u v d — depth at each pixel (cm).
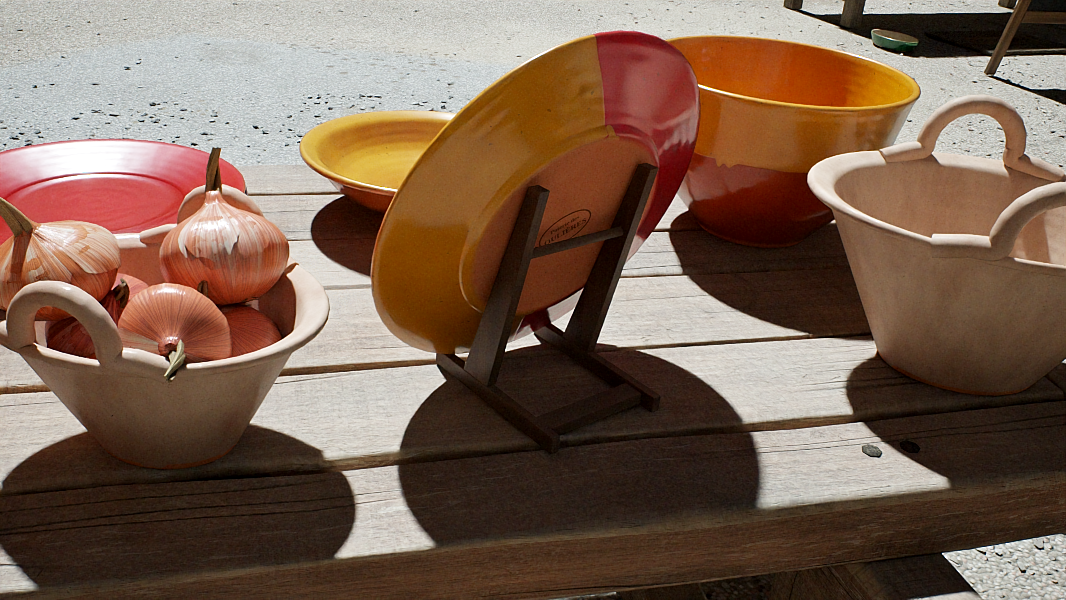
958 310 73.4
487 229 63.4
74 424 66.5
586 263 74.2
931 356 78.0
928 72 399.8
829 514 66.5
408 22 404.8
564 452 68.2
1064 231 84.3
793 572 80.0
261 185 107.7
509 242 65.6
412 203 60.3
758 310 90.1
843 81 109.6
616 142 65.2
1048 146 316.2
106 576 54.4
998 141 316.7
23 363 72.6
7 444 64.0
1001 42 393.4
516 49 377.2
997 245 66.8
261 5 411.3
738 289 93.8
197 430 60.1
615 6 474.4
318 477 63.6
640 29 430.3
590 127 63.2
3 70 298.8
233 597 56.6
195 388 56.5
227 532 58.3
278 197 105.0
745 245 103.4
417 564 59.1
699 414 73.8
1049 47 459.0
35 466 62.3
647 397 73.1
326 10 413.1
